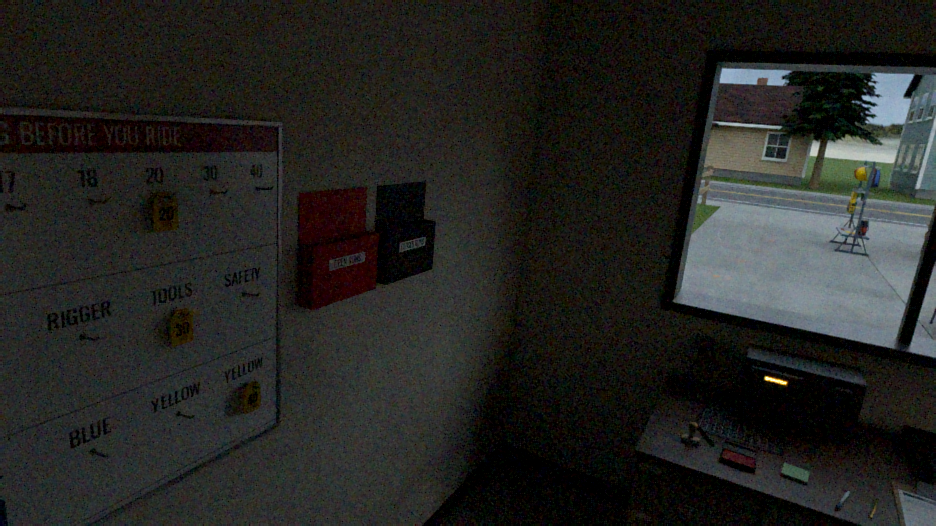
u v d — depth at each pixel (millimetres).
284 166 1363
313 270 1445
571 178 2657
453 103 1989
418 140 1843
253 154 1257
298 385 1559
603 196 2599
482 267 2461
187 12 1078
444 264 2156
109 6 956
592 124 2566
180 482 1273
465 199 2204
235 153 1215
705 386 2492
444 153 2001
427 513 2450
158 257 1105
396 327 1943
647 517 1972
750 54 2215
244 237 1279
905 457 2043
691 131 2373
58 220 936
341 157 1535
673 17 2330
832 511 1698
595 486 2874
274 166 1316
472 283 2404
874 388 2218
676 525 1927
